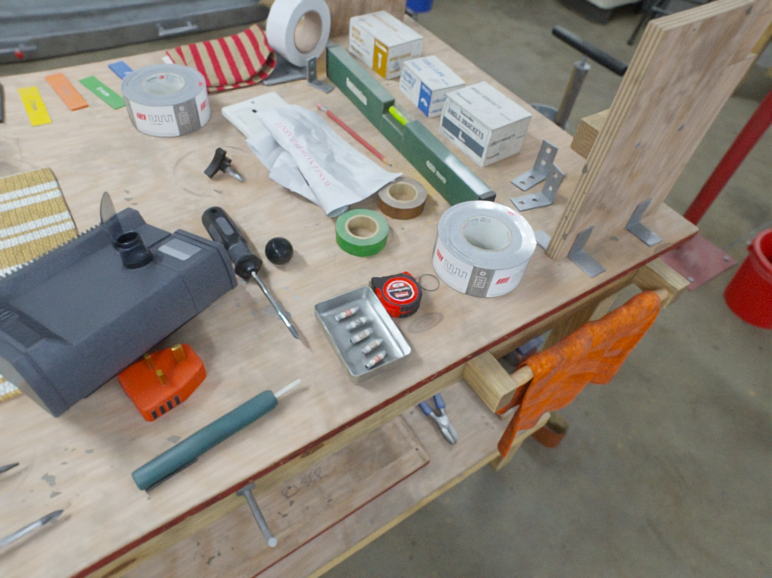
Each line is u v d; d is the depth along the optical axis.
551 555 1.183
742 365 1.565
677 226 0.704
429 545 1.174
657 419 1.425
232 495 0.485
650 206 0.693
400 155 0.756
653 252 0.668
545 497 1.265
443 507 1.229
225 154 0.672
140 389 0.464
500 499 1.252
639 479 1.314
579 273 0.634
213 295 0.508
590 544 1.205
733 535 1.249
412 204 0.661
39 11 2.200
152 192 0.662
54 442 0.453
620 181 0.587
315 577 0.895
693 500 1.292
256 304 0.563
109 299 0.453
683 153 0.632
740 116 2.491
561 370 0.636
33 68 2.251
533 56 2.714
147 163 0.696
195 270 0.483
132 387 0.464
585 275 0.632
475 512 1.228
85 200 0.642
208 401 0.488
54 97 0.772
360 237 0.615
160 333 0.471
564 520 1.234
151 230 0.538
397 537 1.179
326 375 0.515
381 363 0.528
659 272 0.696
